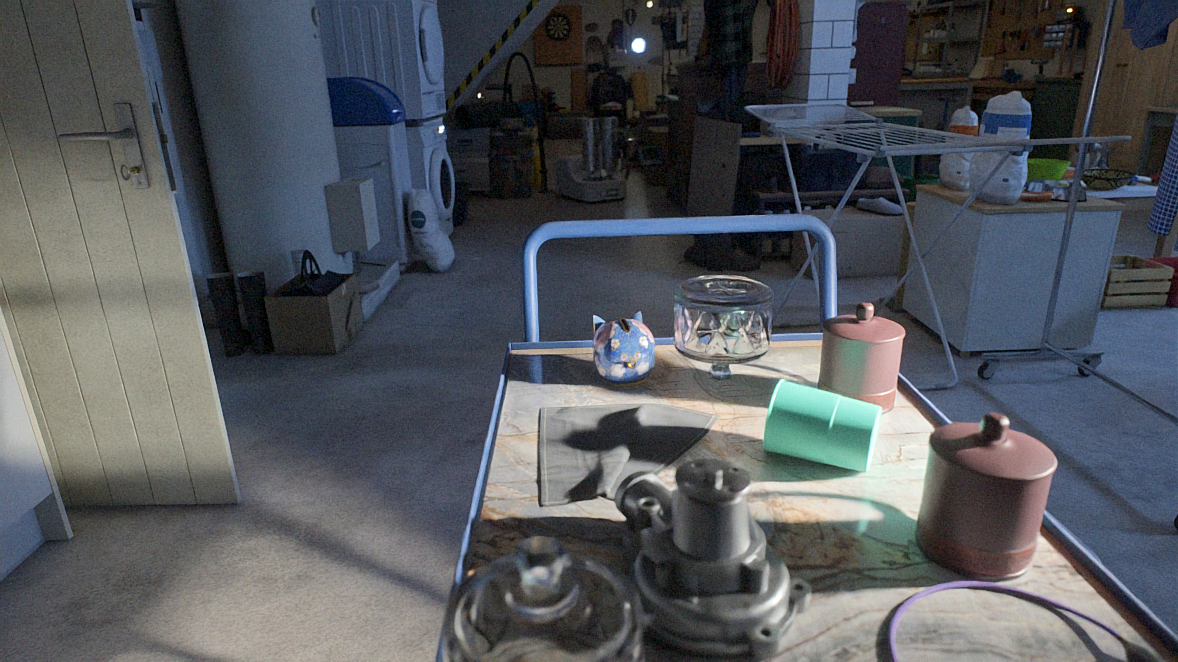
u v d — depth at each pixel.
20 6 1.690
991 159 2.867
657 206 6.430
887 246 4.172
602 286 4.176
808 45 4.674
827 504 0.670
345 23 4.556
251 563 1.903
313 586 1.812
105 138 1.721
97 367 2.001
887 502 0.670
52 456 2.098
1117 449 2.333
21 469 1.858
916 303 3.416
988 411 2.602
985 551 0.558
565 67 13.156
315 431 2.590
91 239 1.877
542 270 4.533
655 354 1.022
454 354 3.248
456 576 0.577
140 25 3.057
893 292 3.252
